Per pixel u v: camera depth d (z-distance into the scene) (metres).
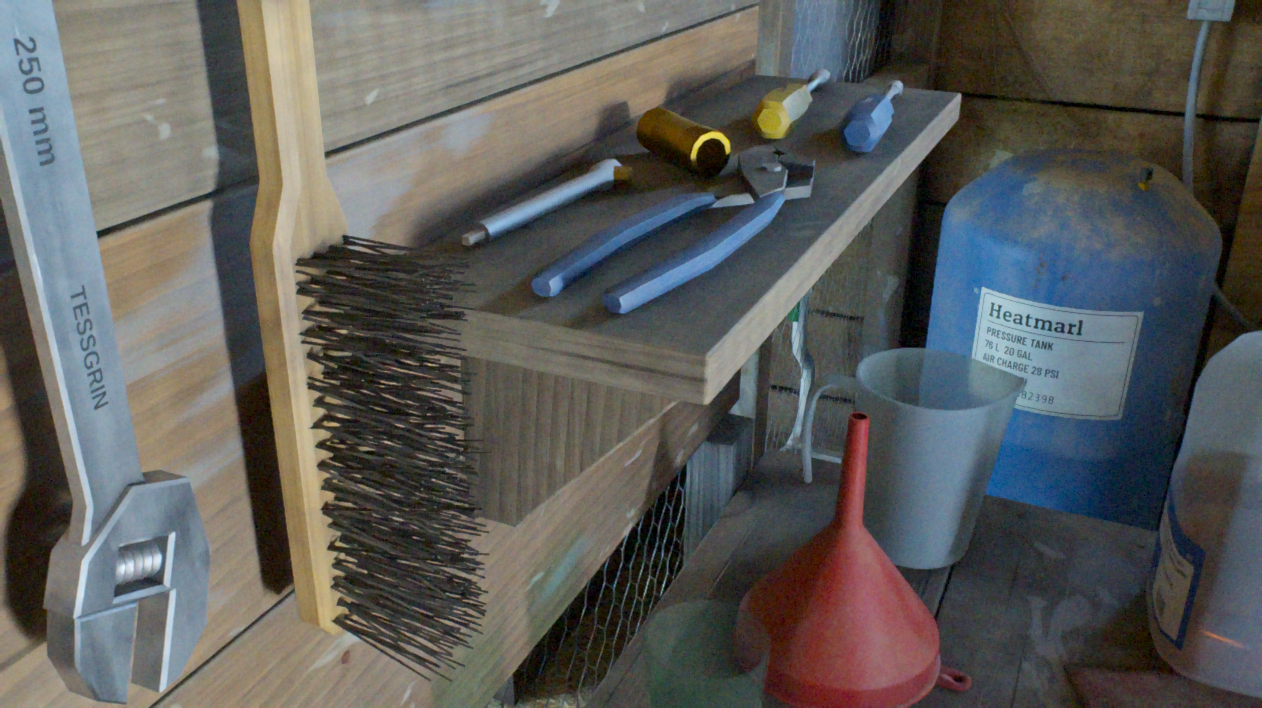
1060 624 0.860
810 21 1.707
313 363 0.416
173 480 0.359
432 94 0.528
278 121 0.381
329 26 0.454
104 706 0.409
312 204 0.400
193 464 0.428
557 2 0.622
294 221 0.393
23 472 0.359
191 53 0.392
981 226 1.574
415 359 0.411
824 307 2.143
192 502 0.367
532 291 0.486
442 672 0.638
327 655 0.532
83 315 0.321
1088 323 1.511
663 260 0.491
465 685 0.667
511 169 0.608
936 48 1.867
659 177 0.655
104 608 0.341
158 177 0.388
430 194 0.542
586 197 0.617
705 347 0.434
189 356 0.416
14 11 0.287
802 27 1.715
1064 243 1.496
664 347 0.435
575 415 0.575
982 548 0.953
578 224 0.573
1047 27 1.808
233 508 0.453
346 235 0.418
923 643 0.786
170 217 0.397
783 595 0.795
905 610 0.786
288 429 0.421
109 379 0.333
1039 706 0.778
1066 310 1.513
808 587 0.783
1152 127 1.799
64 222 0.311
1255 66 1.708
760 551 0.945
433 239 0.551
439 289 0.405
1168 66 1.757
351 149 0.483
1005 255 1.538
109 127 0.366
